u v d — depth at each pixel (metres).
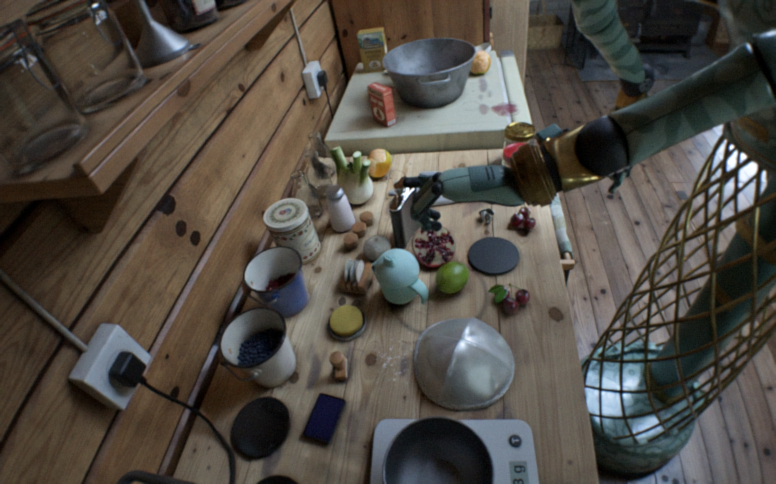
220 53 0.462
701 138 2.208
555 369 0.635
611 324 0.999
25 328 0.407
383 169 1.032
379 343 0.723
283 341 0.636
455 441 0.548
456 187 0.408
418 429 0.545
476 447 0.521
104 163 0.308
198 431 0.658
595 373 1.221
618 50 0.566
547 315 0.706
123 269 0.554
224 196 0.803
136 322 0.576
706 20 2.873
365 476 0.572
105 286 0.527
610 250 1.765
